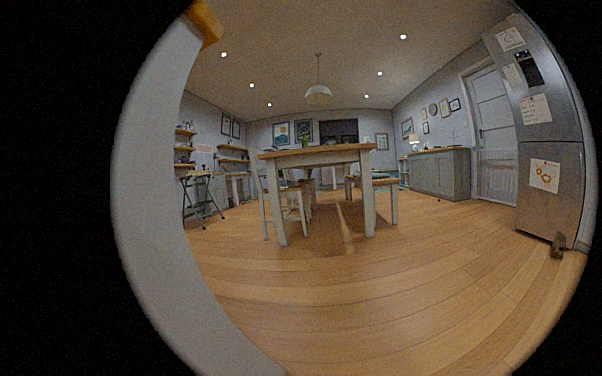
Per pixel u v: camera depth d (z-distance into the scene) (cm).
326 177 435.7
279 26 93.4
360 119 441.4
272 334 33.7
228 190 295.8
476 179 177.8
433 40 127.2
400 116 402.4
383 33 130.0
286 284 67.3
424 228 126.6
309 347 31.1
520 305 20.1
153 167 6.5
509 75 51.5
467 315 33.4
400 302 52.4
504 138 126.8
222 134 265.1
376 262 87.1
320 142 449.5
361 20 106.1
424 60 183.2
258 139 398.4
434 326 34.9
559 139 25.0
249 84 199.7
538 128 43.5
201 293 11.0
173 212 10.3
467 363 12.2
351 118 443.1
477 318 29.4
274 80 215.5
